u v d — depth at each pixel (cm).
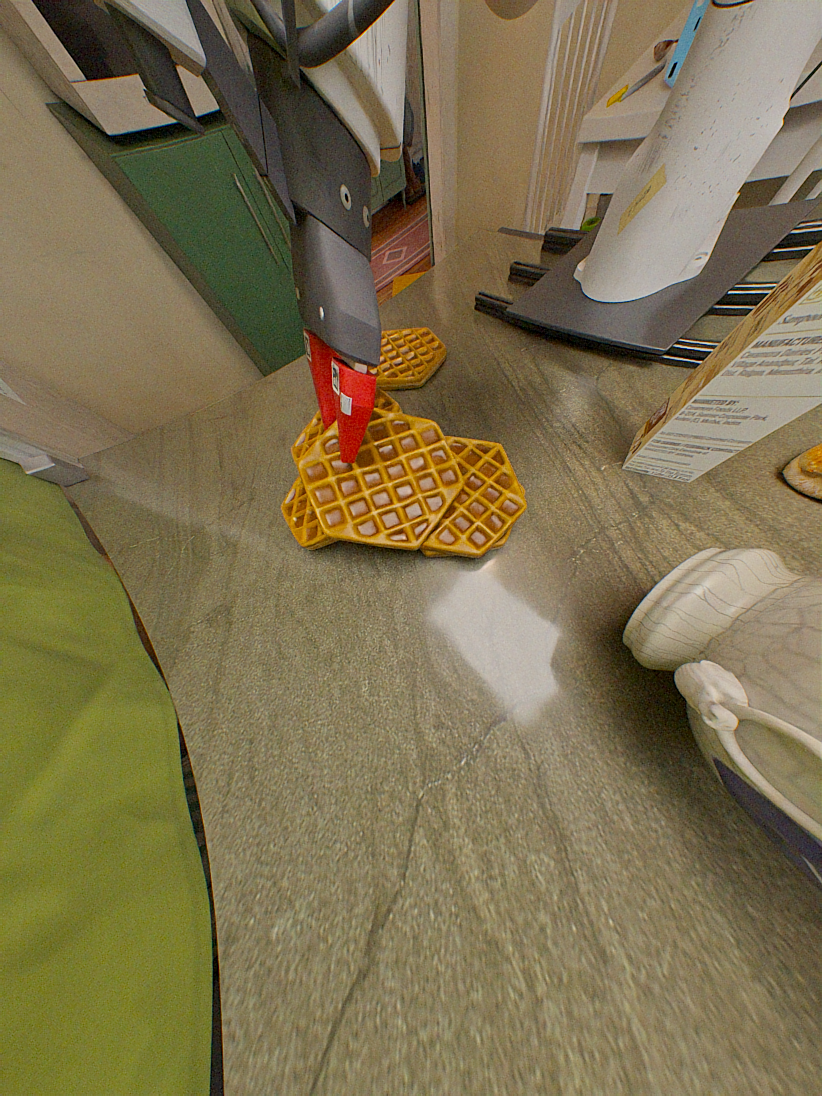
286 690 25.7
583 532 29.4
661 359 39.4
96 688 24.4
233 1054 18.8
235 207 113.4
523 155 170.4
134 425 157.0
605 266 42.1
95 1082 16.6
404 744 22.6
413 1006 18.2
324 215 15.7
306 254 17.0
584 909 18.6
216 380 164.6
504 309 49.3
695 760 20.7
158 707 25.8
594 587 26.5
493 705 23.0
